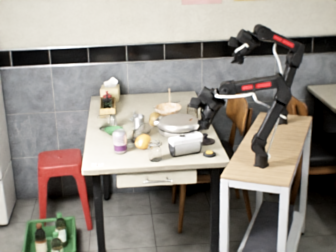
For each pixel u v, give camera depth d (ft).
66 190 12.884
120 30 11.749
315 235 11.027
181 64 12.078
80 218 11.945
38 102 12.115
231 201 12.480
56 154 11.552
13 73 11.855
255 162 8.197
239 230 11.290
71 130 12.394
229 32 11.948
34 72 11.883
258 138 8.011
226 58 12.111
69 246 10.855
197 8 11.719
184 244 10.853
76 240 10.970
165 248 10.737
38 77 11.927
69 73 11.950
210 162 8.586
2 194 11.394
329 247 10.607
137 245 10.867
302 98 12.568
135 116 10.124
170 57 12.006
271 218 10.082
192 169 8.641
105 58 11.901
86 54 11.839
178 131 9.387
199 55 12.041
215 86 12.309
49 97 12.096
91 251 10.712
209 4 11.710
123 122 10.452
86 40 11.764
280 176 7.893
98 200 8.852
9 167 12.097
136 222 11.715
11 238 11.249
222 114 12.548
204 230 11.329
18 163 12.562
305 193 10.715
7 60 11.750
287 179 7.795
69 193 12.916
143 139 9.037
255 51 12.109
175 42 11.893
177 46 11.936
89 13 11.578
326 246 10.642
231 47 12.037
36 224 10.280
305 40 12.114
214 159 8.682
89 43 11.791
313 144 11.583
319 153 11.139
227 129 12.682
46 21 11.564
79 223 11.743
